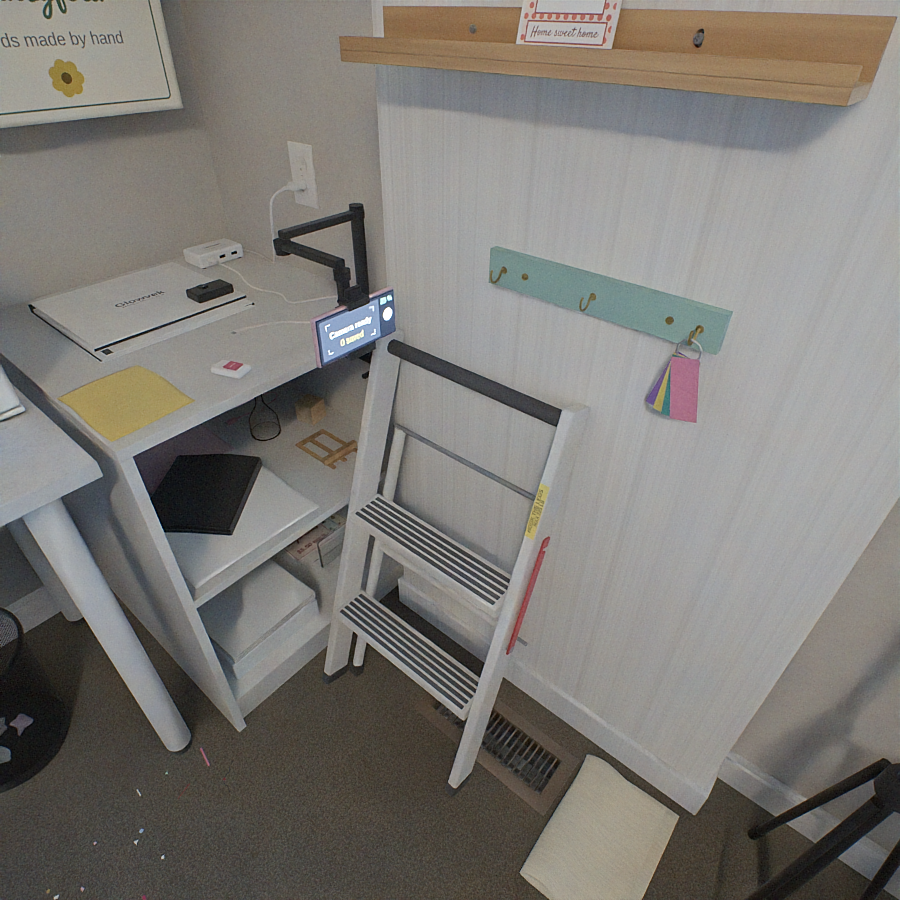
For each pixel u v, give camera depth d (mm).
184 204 1284
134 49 1016
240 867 1012
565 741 1198
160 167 1213
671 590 872
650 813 1086
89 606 861
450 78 710
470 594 930
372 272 1122
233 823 1068
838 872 1012
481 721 1025
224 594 1275
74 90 972
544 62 544
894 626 772
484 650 1310
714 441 710
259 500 1154
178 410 821
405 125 787
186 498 1124
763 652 813
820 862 819
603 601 985
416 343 985
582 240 699
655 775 1106
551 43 580
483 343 885
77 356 944
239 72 1099
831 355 580
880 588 761
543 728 1219
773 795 1062
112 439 763
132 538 949
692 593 848
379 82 781
